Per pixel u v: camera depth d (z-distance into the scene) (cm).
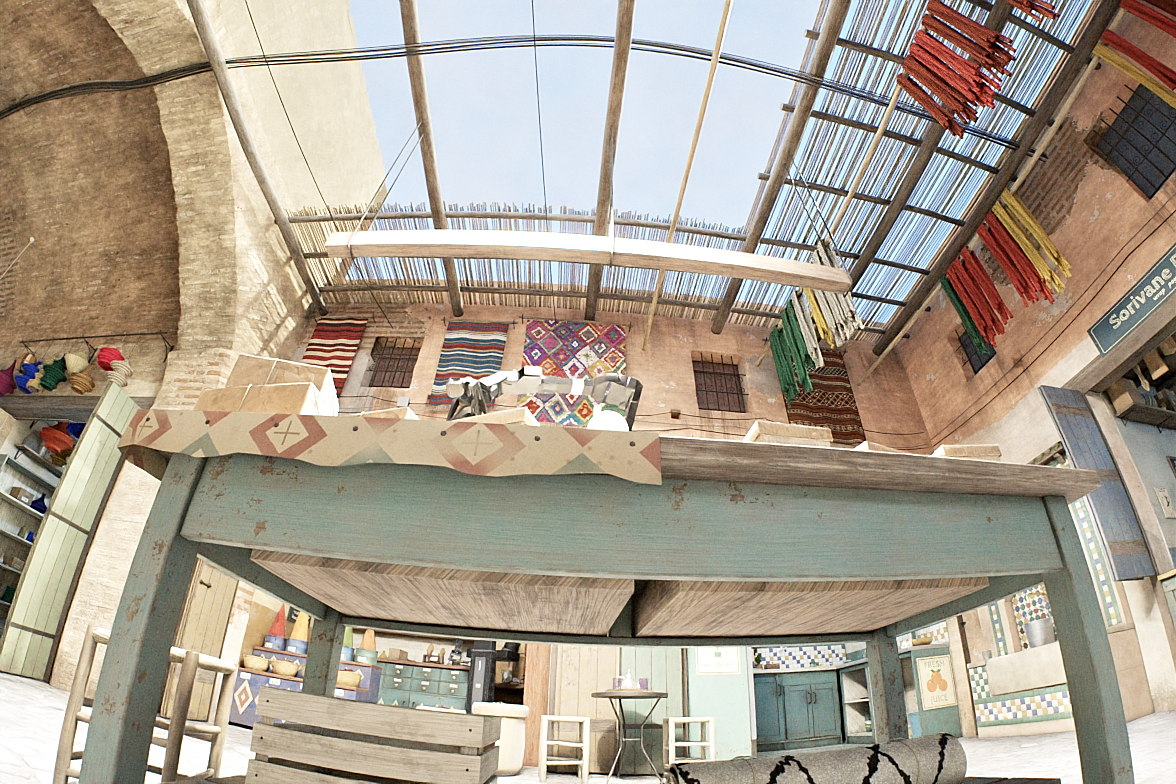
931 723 339.6
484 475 70.4
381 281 474.2
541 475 71.1
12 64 237.2
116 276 394.0
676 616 102.5
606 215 384.6
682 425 447.1
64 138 321.9
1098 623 62.8
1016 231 263.9
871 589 85.3
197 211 327.6
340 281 471.6
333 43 409.6
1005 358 359.2
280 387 76.5
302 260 422.2
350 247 234.8
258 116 329.0
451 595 91.6
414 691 475.4
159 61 241.9
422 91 287.1
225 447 62.4
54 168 341.0
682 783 72.1
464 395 116.4
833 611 101.0
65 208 368.3
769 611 98.8
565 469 64.7
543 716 273.7
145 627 53.7
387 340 480.1
